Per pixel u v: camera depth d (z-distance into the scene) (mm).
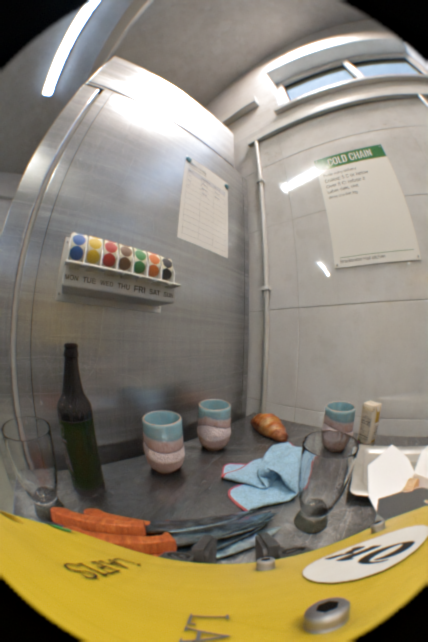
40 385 246
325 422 367
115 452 345
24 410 213
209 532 155
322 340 544
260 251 729
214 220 600
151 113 399
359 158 418
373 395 410
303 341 590
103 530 118
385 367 394
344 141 449
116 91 295
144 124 388
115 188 357
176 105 466
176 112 469
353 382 461
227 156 671
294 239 628
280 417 621
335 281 521
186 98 498
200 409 409
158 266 372
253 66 775
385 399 381
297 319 610
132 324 402
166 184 462
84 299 320
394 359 376
